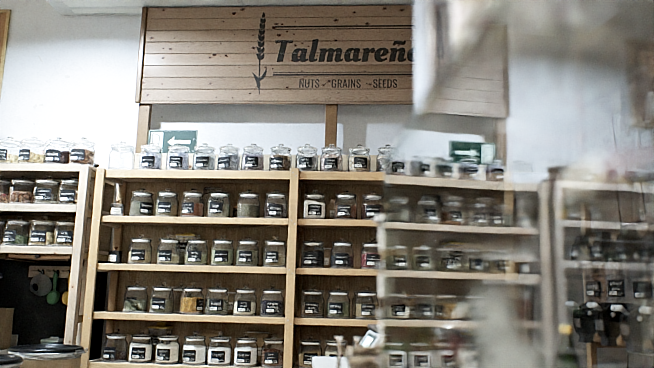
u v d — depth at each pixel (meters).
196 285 3.611
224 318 3.269
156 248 3.666
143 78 3.759
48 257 3.385
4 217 3.769
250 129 3.780
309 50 3.711
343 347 3.424
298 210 3.512
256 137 3.768
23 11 4.029
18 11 4.032
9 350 2.964
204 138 3.792
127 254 3.673
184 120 3.821
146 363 3.304
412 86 3.625
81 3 3.830
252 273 3.599
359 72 3.663
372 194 3.625
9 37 4.005
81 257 3.355
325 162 3.398
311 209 3.347
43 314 3.671
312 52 3.707
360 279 3.547
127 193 3.737
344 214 3.327
